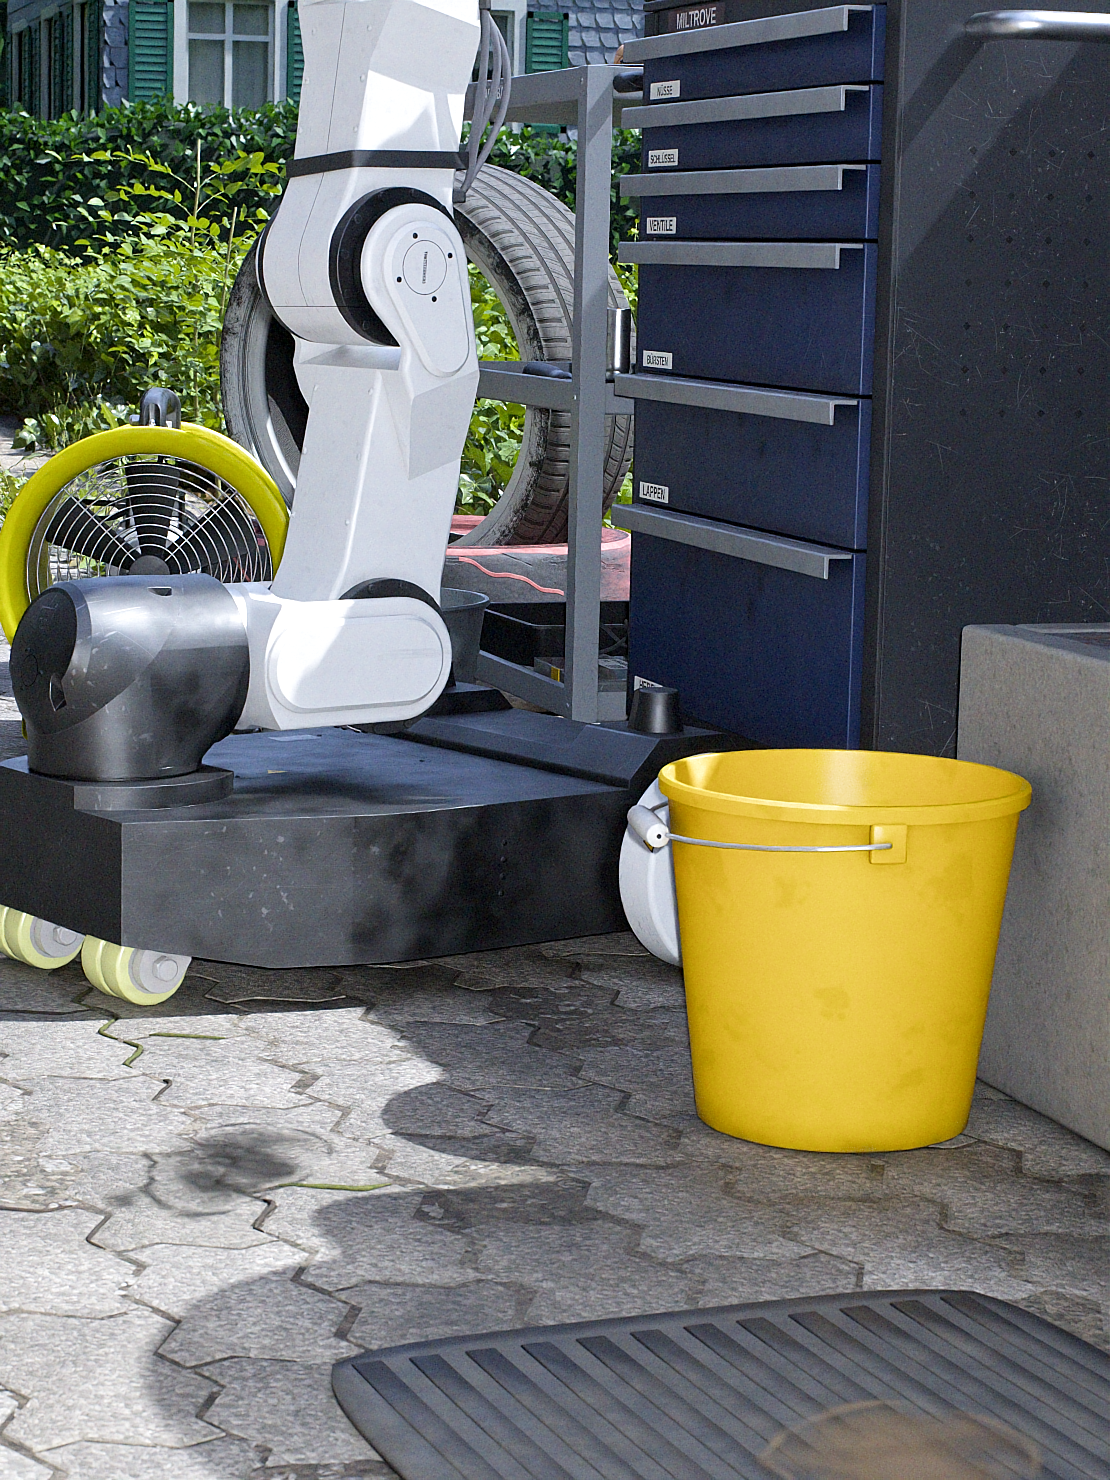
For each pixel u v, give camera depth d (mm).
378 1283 2046
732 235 3135
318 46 2922
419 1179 2280
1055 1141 2415
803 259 2905
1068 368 2884
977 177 2830
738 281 3124
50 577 4378
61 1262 2071
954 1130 2409
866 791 2555
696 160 3221
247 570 4618
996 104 2825
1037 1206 2245
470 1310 1995
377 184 2880
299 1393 1846
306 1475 1722
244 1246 2117
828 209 2914
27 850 2821
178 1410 1811
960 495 2869
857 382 2863
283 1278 2049
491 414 8064
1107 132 2863
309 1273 2060
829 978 2331
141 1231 2140
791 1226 2188
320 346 3022
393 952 2786
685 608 3282
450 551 4520
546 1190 2259
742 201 3109
